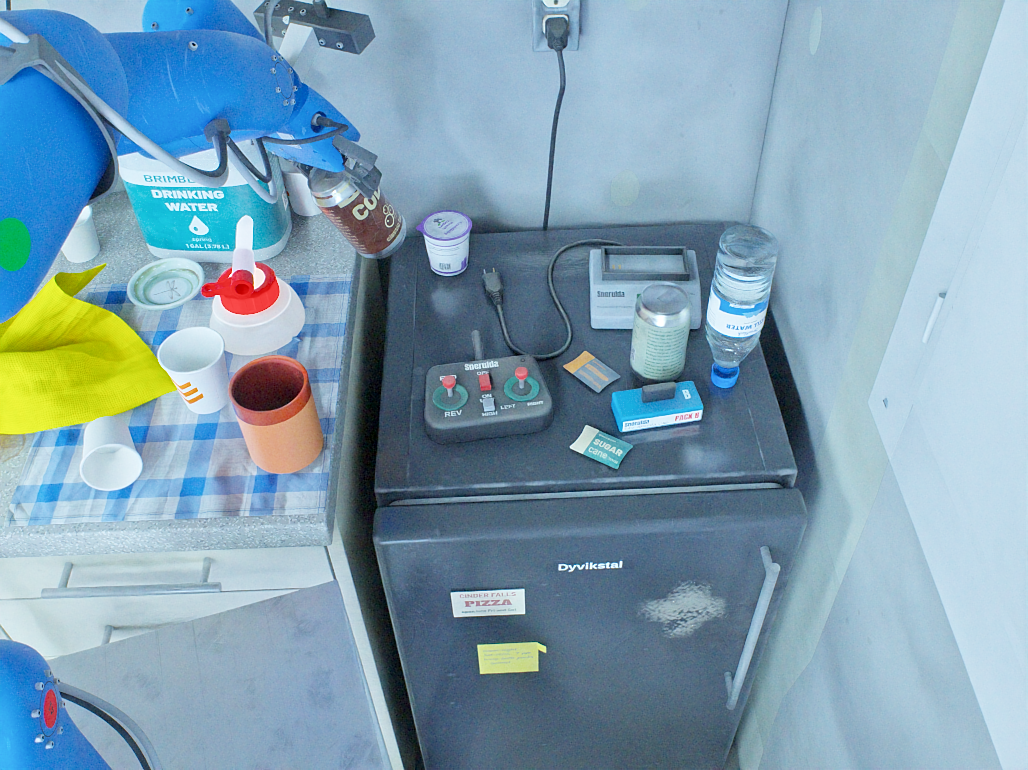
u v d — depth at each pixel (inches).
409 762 64.96
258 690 35.12
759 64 51.42
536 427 45.17
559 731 56.66
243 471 41.37
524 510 42.83
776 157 52.64
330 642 36.38
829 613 47.06
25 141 18.96
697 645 49.78
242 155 28.77
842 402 44.03
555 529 42.21
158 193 47.66
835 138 43.32
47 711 23.37
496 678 51.55
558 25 46.93
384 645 55.37
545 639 48.71
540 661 50.36
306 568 44.61
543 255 54.30
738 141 54.85
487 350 49.37
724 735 58.02
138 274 49.00
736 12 49.26
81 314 45.48
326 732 34.00
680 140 54.68
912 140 35.25
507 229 58.77
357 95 51.91
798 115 48.44
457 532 42.21
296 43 36.71
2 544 39.79
